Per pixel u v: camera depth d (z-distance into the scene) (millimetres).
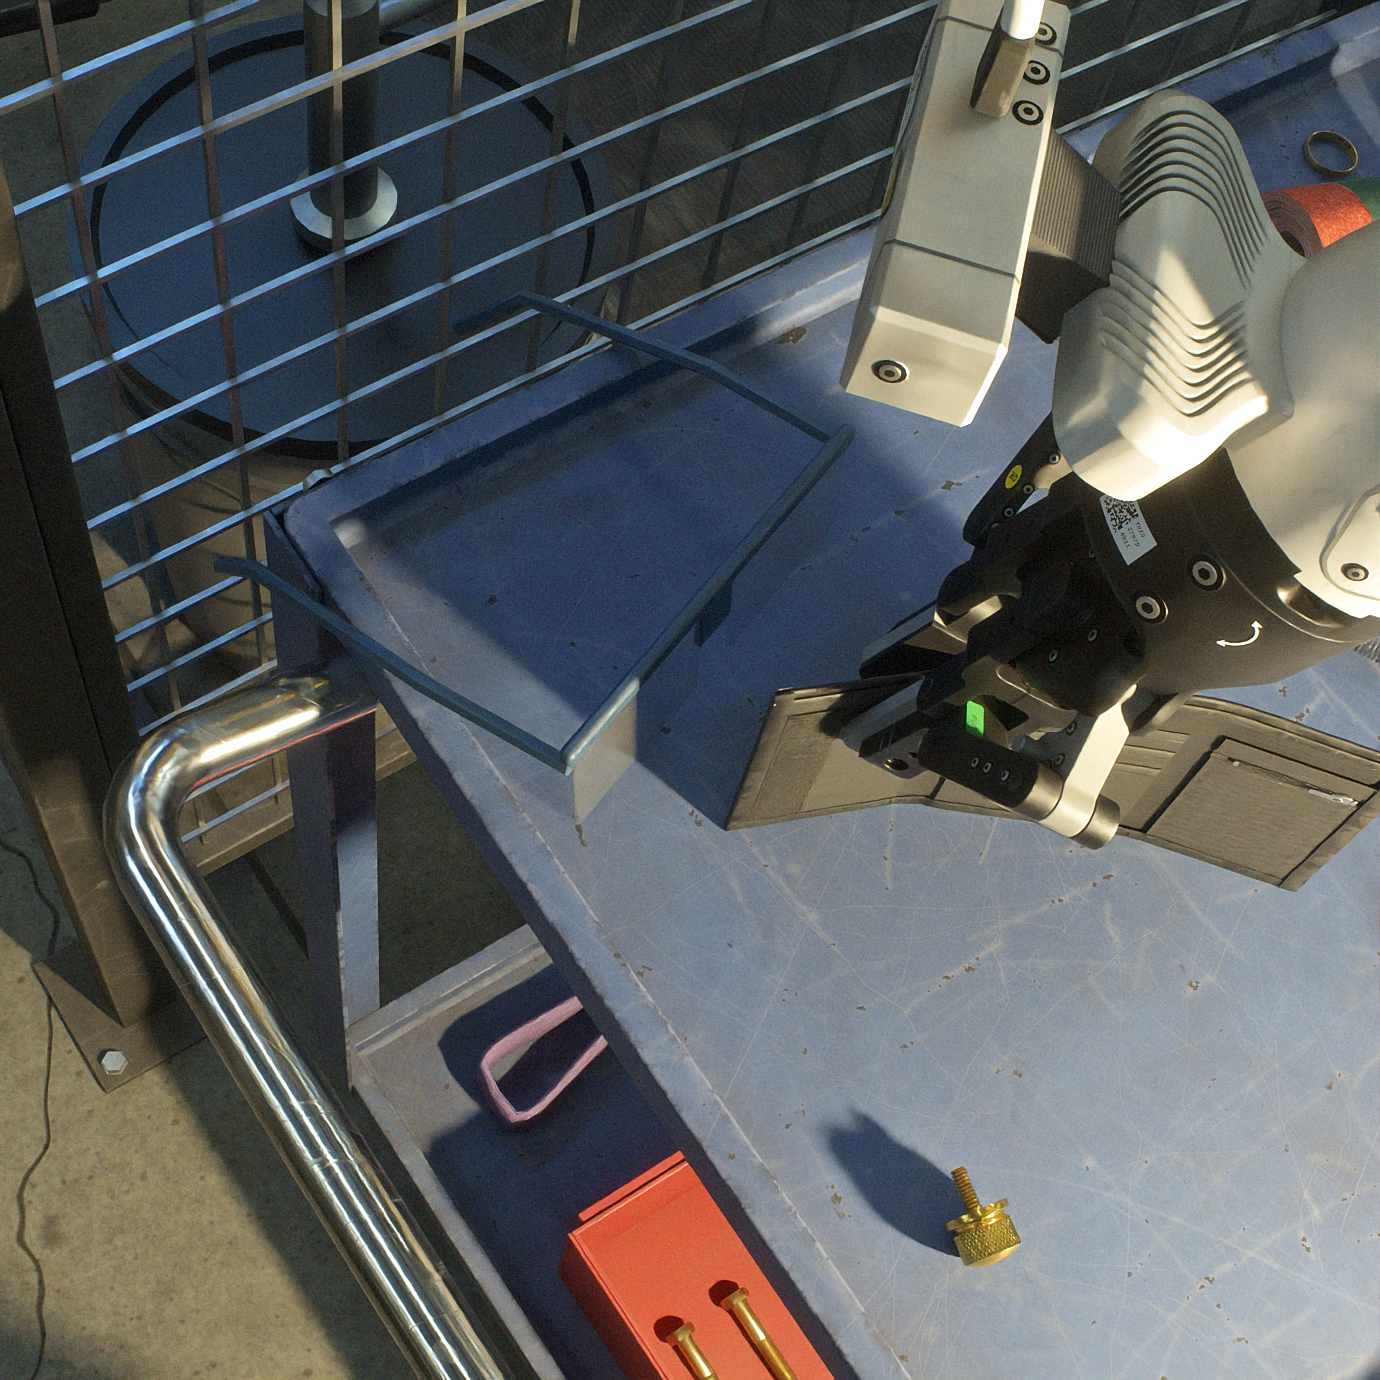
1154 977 605
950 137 367
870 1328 541
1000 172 365
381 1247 533
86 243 692
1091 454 369
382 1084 1118
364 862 916
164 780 580
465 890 1380
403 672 583
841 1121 577
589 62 770
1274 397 380
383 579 625
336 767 808
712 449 657
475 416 635
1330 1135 592
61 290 703
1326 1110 595
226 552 1240
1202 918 614
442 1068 1125
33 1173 1273
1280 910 618
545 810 602
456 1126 1114
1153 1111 589
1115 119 716
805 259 674
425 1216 1293
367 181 1095
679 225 1609
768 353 674
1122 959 606
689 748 615
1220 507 402
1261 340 383
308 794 777
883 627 639
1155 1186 580
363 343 1113
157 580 1441
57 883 1144
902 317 349
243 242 1130
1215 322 379
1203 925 613
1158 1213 577
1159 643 433
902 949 599
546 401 640
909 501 658
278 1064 549
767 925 597
